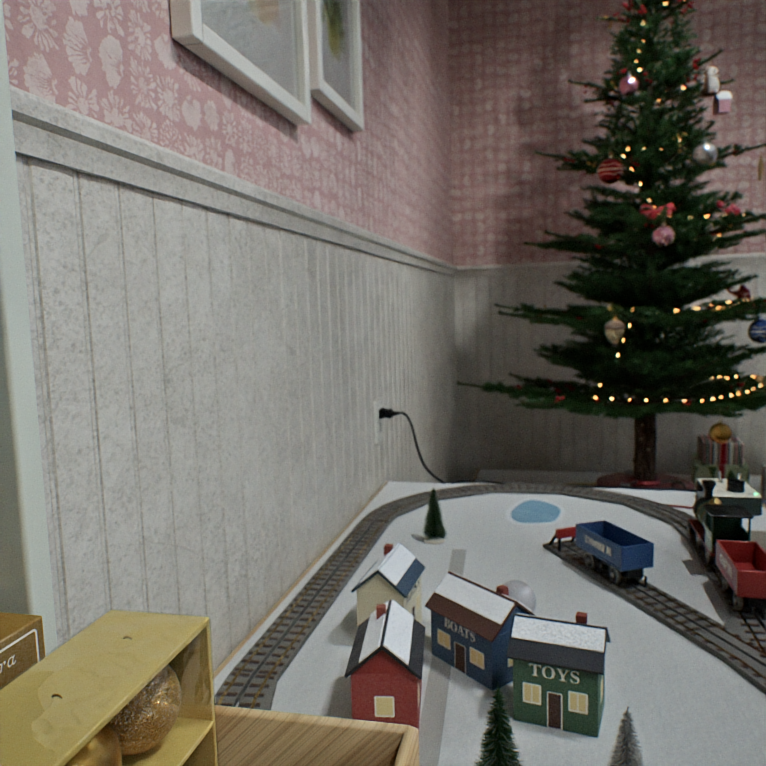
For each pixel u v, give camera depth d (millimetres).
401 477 2167
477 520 1550
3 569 435
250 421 1065
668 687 860
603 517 1544
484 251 3370
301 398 1287
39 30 629
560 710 777
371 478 1797
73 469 667
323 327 1415
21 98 580
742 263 3101
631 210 2238
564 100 3206
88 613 688
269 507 1137
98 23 712
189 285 885
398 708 773
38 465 441
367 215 1778
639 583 1128
